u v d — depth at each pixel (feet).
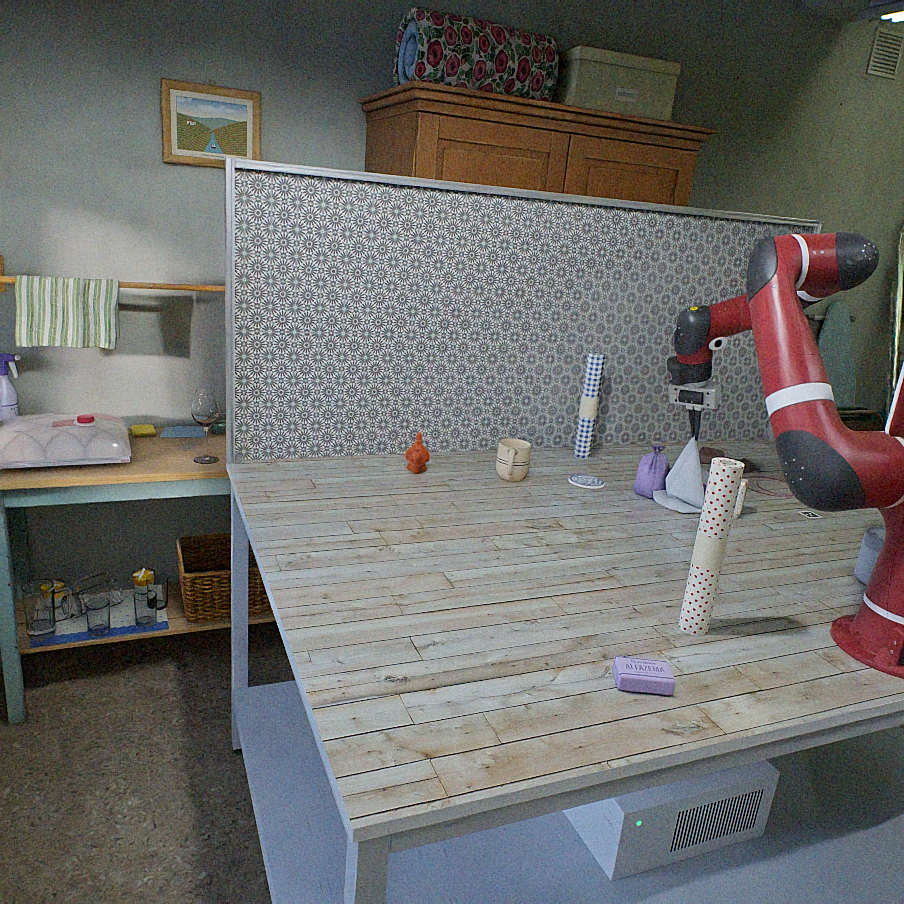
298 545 5.081
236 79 7.747
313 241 6.231
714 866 5.604
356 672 3.766
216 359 8.563
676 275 7.680
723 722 3.638
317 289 6.369
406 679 3.747
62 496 7.011
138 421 8.448
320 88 8.082
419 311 6.771
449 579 4.803
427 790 3.044
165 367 8.376
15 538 8.120
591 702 3.699
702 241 7.666
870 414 11.894
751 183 10.645
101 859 6.088
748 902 5.326
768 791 5.769
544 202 6.886
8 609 7.115
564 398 7.649
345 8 7.929
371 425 6.951
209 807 6.697
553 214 6.957
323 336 6.517
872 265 4.474
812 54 10.355
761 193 10.768
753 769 5.755
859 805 6.350
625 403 7.956
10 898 5.692
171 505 8.897
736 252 7.869
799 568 5.436
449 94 6.917
